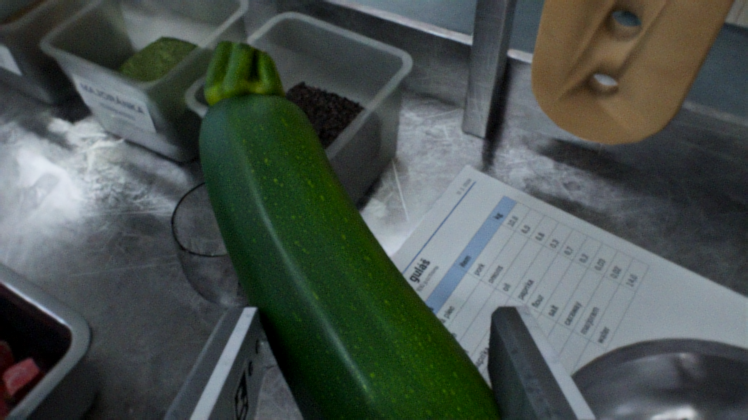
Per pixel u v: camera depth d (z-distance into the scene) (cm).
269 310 14.8
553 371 11.9
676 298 52.4
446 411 13.3
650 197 59.5
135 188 63.2
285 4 71.1
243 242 15.2
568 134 63.2
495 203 59.7
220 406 11.4
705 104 190.6
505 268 55.0
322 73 73.4
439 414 13.2
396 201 60.6
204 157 16.2
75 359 40.6
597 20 45.1
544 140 64.9
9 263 57.9
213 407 10.9
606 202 59.3
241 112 15.7
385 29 65.8
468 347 50.4
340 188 16.1
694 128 55.1
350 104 61.3
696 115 54.1
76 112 71.0
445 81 66.8
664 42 43.6
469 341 50.7
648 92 47.4
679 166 58.9
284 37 75.4
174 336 52.3
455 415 13.3
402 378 13.5
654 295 52.6
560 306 52.4
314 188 15.3
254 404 14.6
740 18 206.2
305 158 15.6
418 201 60.4
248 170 15.2
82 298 55.1
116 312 54.1
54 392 41.2
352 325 14.0
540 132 65.0
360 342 13.8
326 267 14.5
